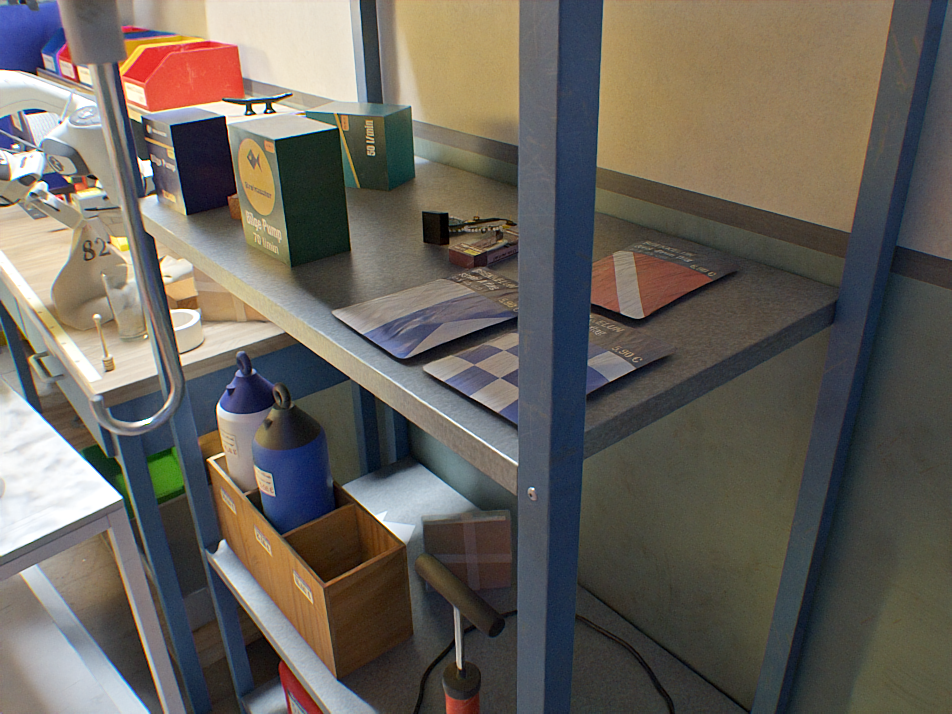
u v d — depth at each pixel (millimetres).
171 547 2154
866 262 812
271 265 981
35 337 1886
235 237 1077
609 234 1051
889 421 894
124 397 1451
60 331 1645
